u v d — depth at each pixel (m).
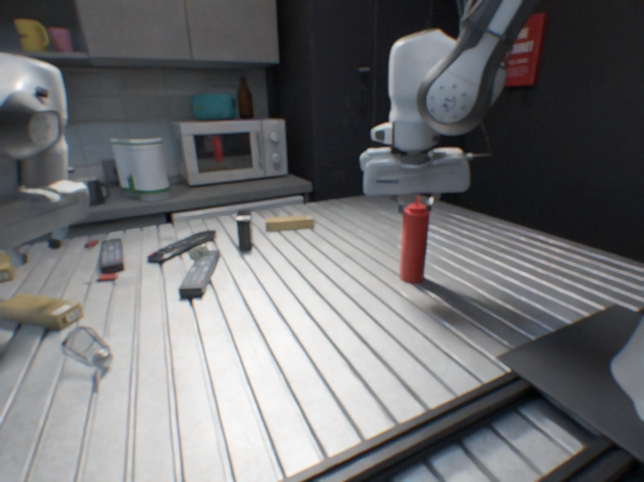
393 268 0.824
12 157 0.451
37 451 0.414
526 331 0.586
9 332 0.621
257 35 1.548
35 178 0.530
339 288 0.754
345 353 0.546
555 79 1.535
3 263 0.829
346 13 1.499
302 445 0.399
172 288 0.759
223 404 0.458
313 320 0.648
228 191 1.439
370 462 0.347
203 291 0.721
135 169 1.280
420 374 0.499
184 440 0.409
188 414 0.444
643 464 0.337
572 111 1.497
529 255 0.874
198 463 0.382
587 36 1.402
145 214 1.282
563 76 1.505
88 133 1.615
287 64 1.710
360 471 0.339
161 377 0.507
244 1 1.485
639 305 0.651
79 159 1.629
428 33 0.528
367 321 0.625
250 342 0.577
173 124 1.674
